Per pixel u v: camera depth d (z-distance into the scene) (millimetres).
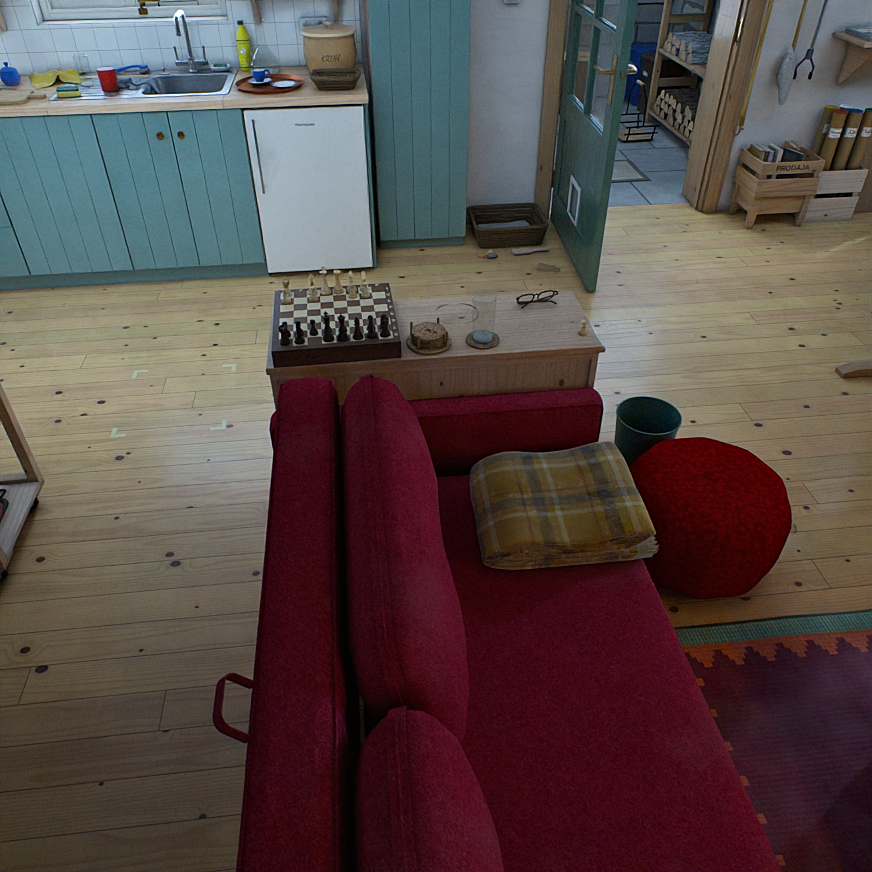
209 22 3632
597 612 1662
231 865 1645
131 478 2661
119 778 1801
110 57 3677
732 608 2188
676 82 5863
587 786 1361
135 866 1645
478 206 4317
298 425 1643
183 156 3439
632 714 1462
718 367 3198
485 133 4121
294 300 2135
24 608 2207
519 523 1731
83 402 3029
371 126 4030
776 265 3968
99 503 2560
